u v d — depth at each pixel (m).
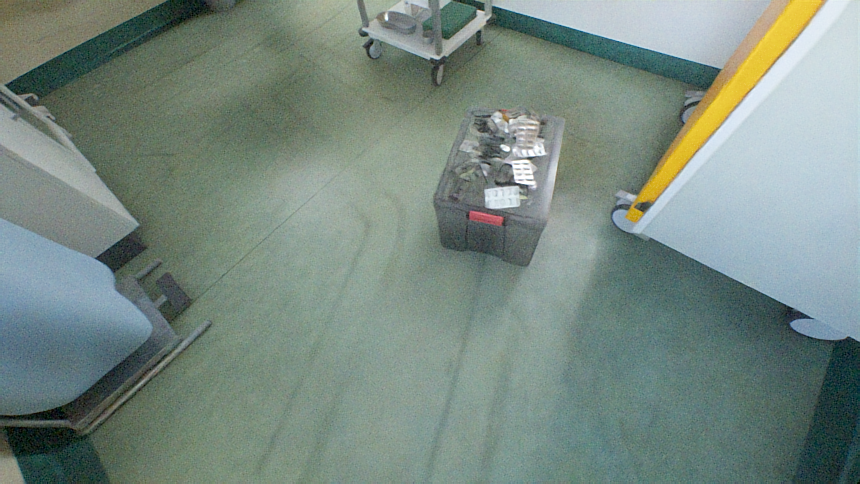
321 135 1.591
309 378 1.032
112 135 1.769
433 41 1.591
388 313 1.110
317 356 1.063
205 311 1.187
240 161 1.562
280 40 2.081
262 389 1.031
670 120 1.400
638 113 1.440
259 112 1.735
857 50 0.455
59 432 1.035
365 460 0.907
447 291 1.126
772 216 0.687
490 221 0.937
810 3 0.463
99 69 2.129
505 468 0.864
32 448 0.976
